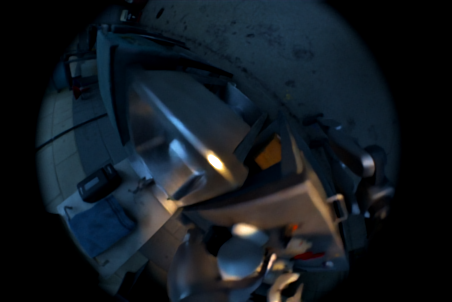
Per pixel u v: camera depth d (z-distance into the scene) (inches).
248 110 28.09
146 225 14.80
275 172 9.42
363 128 14.05
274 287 4.00
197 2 16.71
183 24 25.44
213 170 6.69
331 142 11.66
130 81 7.46
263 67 25.17
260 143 29.47
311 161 22.92
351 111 15.40
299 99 24.47
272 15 13.23
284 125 14.05
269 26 16.20
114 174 13.70
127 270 6.75
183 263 2.50
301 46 15.59
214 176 6.97
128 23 28.31
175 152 24.04
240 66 28.39
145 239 12.92
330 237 3.45
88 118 15.94
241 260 4.84
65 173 7.50
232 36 23.09
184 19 23.65
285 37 16.31
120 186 15.80
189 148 6.90
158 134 21.70
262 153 24.85
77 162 10.68
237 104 28.84
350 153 6.88
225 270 4.63
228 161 6.82
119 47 5.14
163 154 22.17
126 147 21.04
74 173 9.33
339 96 16.32
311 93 21.45
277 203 4.69
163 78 8.99
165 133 22.76
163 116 6.82
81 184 8.37
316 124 24.60
